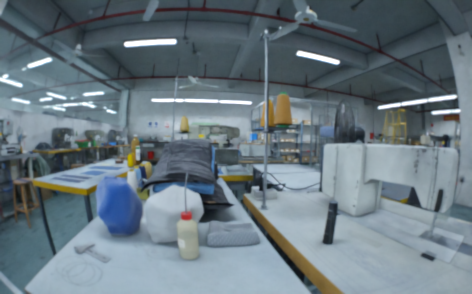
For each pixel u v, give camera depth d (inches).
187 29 133.48
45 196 68.79
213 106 294.36
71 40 97.65
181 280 10.53
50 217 53.69
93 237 13.11
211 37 138.44
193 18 131.50
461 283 3.77
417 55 107.83
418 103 320.51
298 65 231.80
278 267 12.68
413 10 76.09
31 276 17.76
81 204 79.81
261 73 273.01
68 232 49.19
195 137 65.06
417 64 153.91
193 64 236.38
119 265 10.48
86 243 11.33
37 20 50.64
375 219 18.77
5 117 45.11
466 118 62.99
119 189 14.49
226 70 262.98
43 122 86.32
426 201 11.78
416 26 91.80
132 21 120.91
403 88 246.29
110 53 170.78
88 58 134.56
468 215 47.90
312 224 19.64
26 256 22.98
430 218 15.09
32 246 29.28
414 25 91.90
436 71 150.32
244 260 13.74
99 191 15.34
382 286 7.87
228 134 68.65
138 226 16.86
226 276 11.54
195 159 30.81
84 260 9.42
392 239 13.43
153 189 21.94
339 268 11.12
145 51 183.05
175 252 14.04
